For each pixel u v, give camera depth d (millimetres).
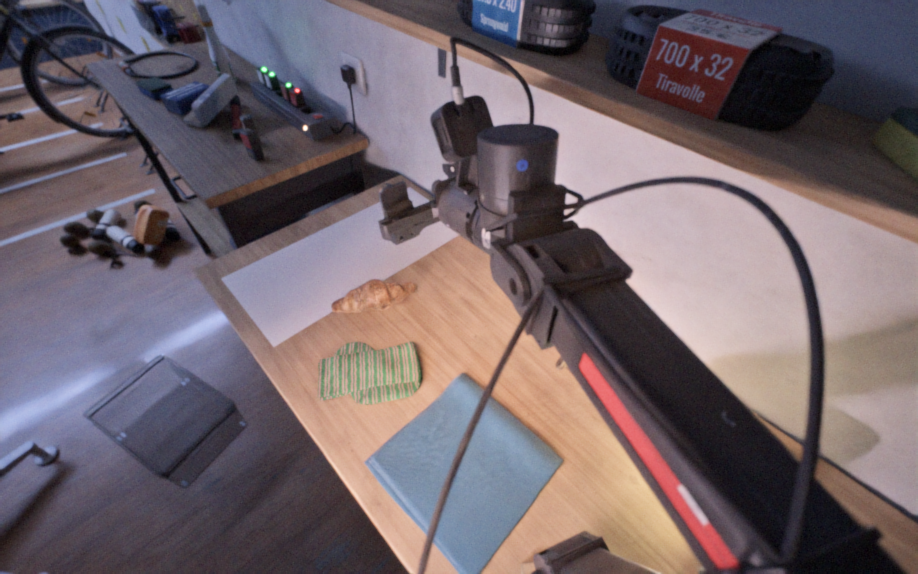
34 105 3056
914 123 332
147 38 2532
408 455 593
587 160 675
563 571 375
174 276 1946
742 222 548
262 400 1539
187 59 1471
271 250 884
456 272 862
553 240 282
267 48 1351
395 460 587
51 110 2478
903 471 558
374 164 1216
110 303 1821
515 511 551
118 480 1330
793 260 157
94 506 1277
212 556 1201
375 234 933
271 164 1025
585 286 251
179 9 1756
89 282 1899
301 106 1150
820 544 156
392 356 703
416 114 947
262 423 1479
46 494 1294
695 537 185
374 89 1020
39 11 3427
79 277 1918
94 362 1618
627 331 230
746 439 185
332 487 1342
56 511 1263
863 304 495
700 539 184
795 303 551
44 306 1795
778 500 167
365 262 870
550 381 694
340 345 726
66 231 2057
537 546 529
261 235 1527
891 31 373
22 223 2158
